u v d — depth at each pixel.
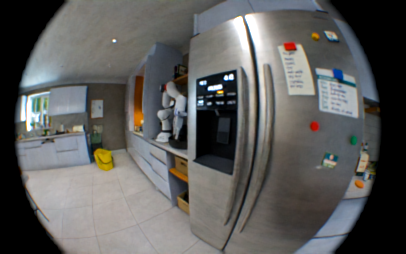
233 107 0.421
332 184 0.126
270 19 0.219
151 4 0.507
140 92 2.110
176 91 1.036
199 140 0.609
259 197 0.353
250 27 0.297
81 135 1.609
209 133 0.656
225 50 0.407
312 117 0.213
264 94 0.329
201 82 0.521
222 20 0.478
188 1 0.548
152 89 1.369
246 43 0.333
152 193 1.422
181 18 0.818
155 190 1.511
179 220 0.963
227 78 0.422
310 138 0.222
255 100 0.359
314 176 0.198
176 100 0.886
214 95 0.478
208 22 0.554
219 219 0.506
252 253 0.313
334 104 0.137
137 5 0.458
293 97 0.256
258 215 0.345
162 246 0.564
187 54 1.594
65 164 1.155
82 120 1.905
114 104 2.706
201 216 0.616
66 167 1.167
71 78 1.256
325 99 0.164
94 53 0.962
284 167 0.290
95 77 1.882
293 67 0.229
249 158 0.389
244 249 0.361
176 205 1.229
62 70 0.726
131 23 0.711
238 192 0.424
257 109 0.370
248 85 0.367
